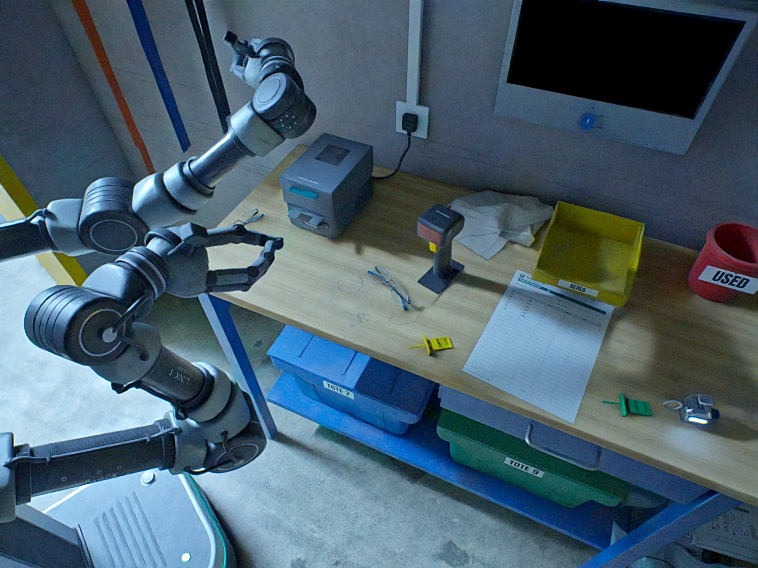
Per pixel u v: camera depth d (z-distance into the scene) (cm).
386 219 118.7
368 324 98.3
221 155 75.8
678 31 80.0
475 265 108.4
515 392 88.0
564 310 99.9
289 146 143.1
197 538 133.4
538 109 99.2
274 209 121.6
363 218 119.0
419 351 94.0
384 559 152.4
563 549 153.6
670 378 89.5
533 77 95.0
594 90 92.0
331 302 102.1
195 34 120.7
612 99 91.7
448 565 151.1
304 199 107.9
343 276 106.8
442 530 157.6
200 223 194.8
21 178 151.3
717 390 87.9
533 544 154.6
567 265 107.4
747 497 76.8
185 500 139.9
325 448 175.7
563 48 89.1
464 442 131.8
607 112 93.9
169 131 161.9
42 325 46.7
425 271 107.5
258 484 167.7
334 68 118.0
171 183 77.1
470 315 99.5
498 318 98.8
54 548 116.6
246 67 81.3
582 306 100.6
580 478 122.0
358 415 159.7
